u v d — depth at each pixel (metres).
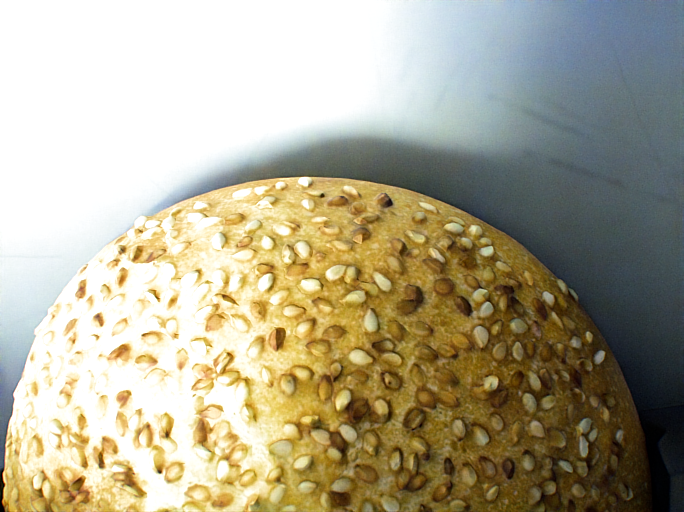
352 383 0.143
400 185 0.170
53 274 0.174
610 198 0.170
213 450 0.144
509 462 0.146
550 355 0.151
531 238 0.172
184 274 0.149
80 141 0.169
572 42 0.164
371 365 0.144
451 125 0.167
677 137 0.168
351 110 0.167
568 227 0.171
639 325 0.175
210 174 0.170
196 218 0.155
